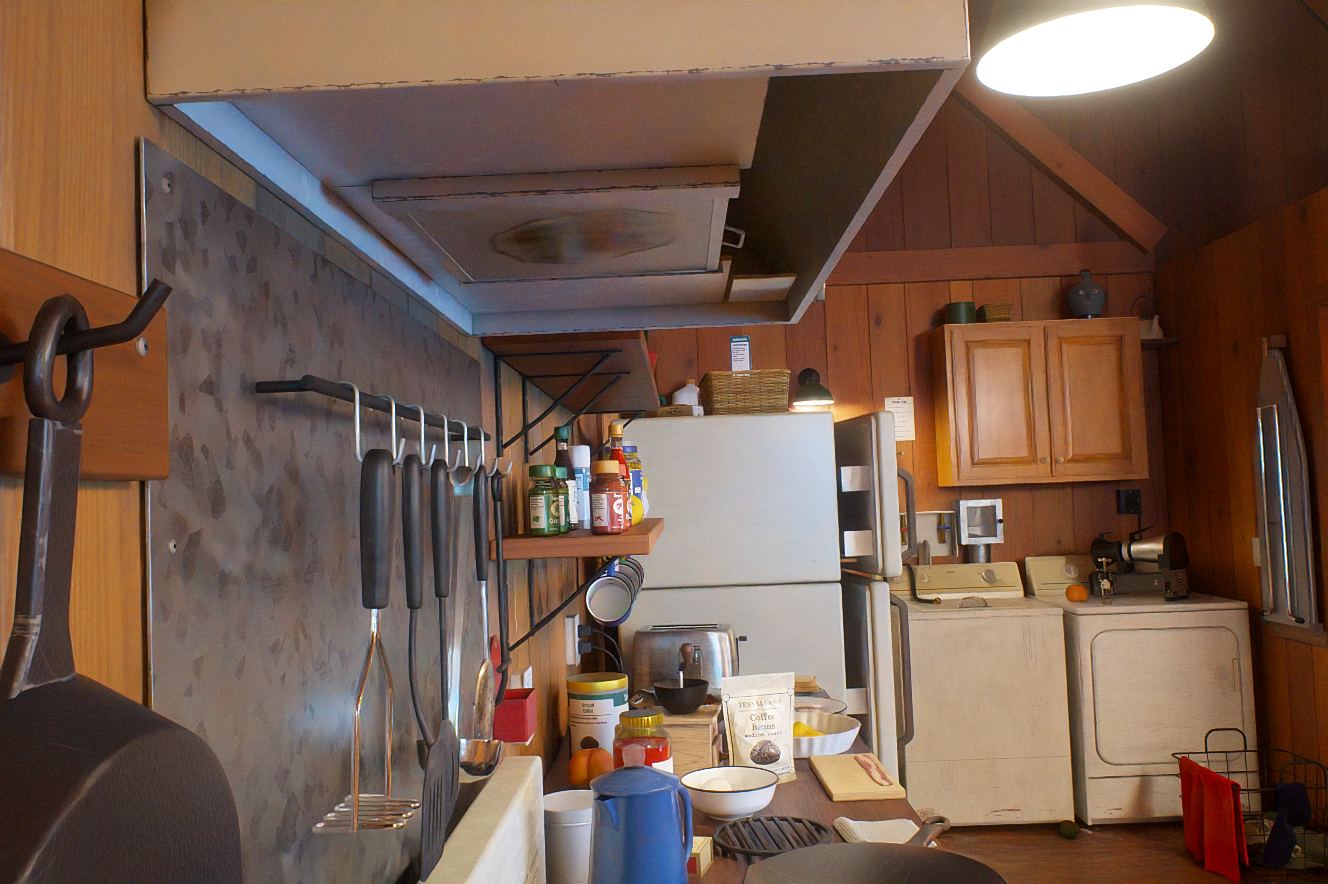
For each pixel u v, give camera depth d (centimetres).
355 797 73.5
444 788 90.9
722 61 59.7
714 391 312.5
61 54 52.2
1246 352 461.0
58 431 41.6
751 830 171.3
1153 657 454.3
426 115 73.0
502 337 161.4
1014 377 514.0
